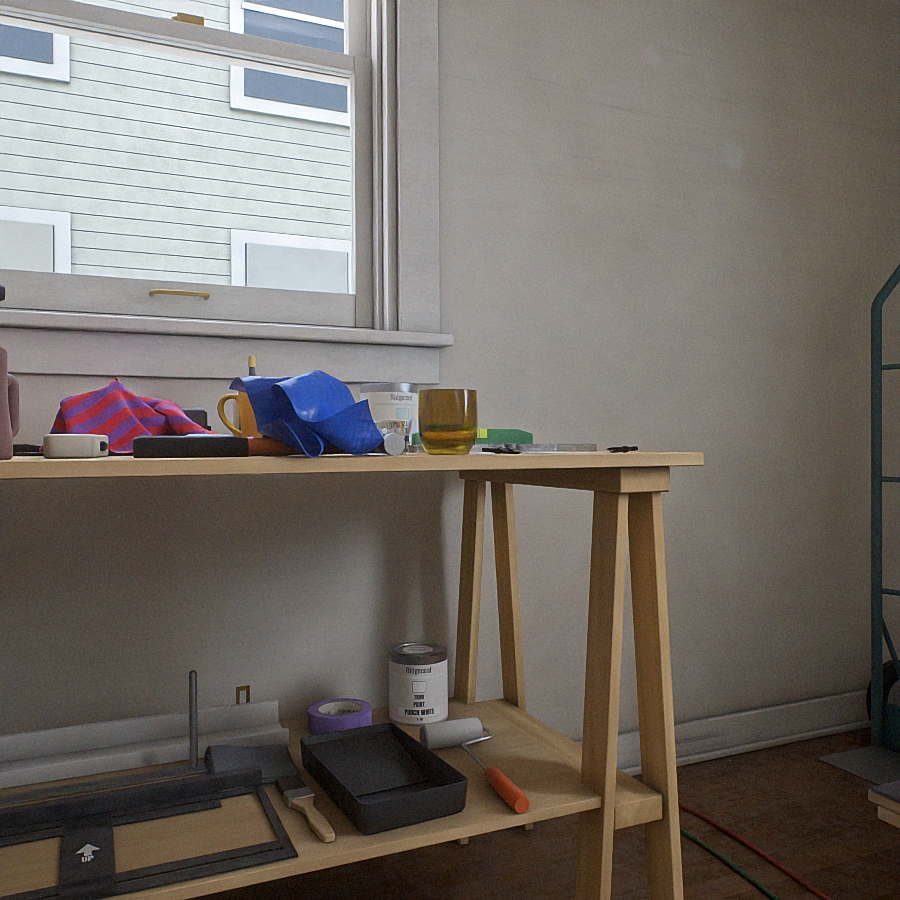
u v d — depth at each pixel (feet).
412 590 5.578
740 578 6.763
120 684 4.826
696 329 6.578
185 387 4.977
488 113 5.819
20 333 4.574
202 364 4.974
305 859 3.255
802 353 7.048
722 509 6.686
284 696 5.221
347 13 5.767
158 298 5.108
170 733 4.513
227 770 4.074
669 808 3.951
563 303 6.071
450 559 5.694
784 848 5.100
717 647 6.662
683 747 6.454
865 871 4.822
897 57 7.536
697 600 6.579
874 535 6.713
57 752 4.284
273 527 5.194
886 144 7.475
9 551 4.591
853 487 7.297
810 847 5.111
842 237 7.246
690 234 6.555
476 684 5.775
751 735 6.740
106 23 4.988
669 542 6.466
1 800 3.780
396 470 3.249
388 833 3.469
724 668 6.692
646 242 6.379
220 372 5.017
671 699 3.955
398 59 5.496
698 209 6.588
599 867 3.803
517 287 5.913
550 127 6.027
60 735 4.290
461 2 5.734
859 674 7.325
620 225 6.279
